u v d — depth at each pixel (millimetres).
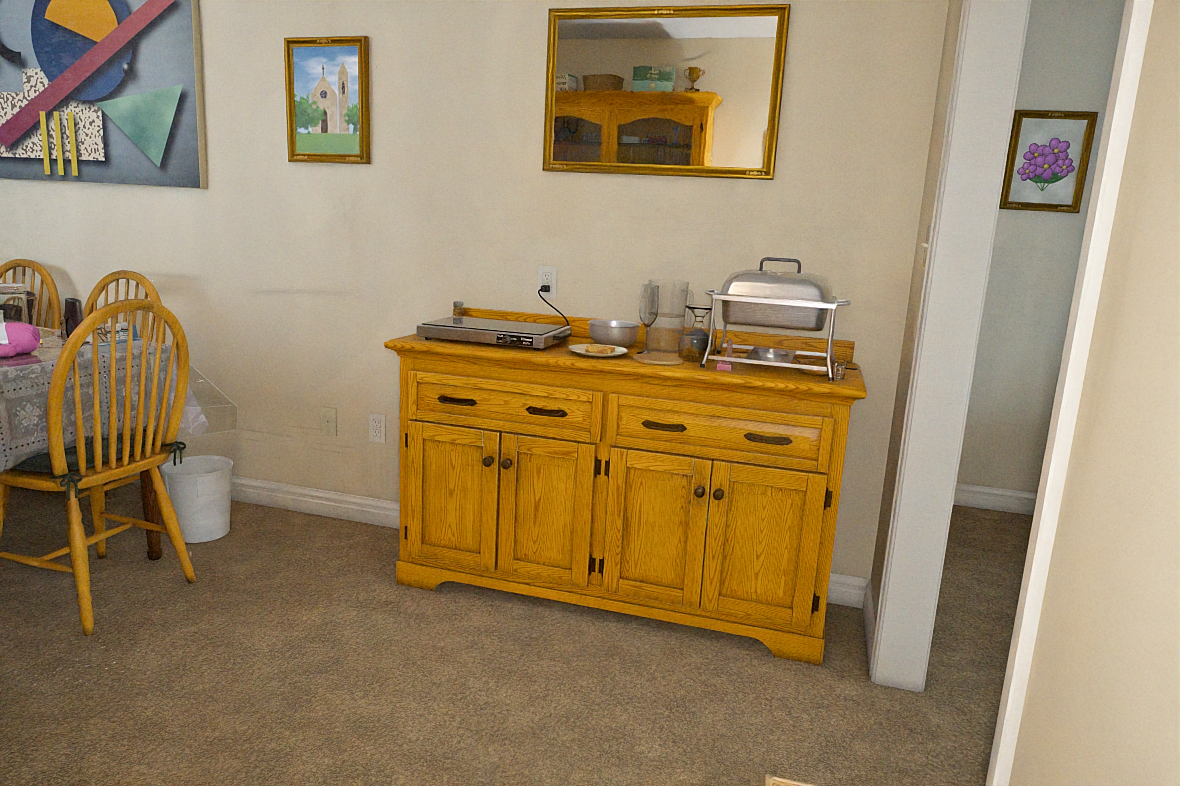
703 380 2228
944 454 2077
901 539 2148
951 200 1963
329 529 3109
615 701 2093
